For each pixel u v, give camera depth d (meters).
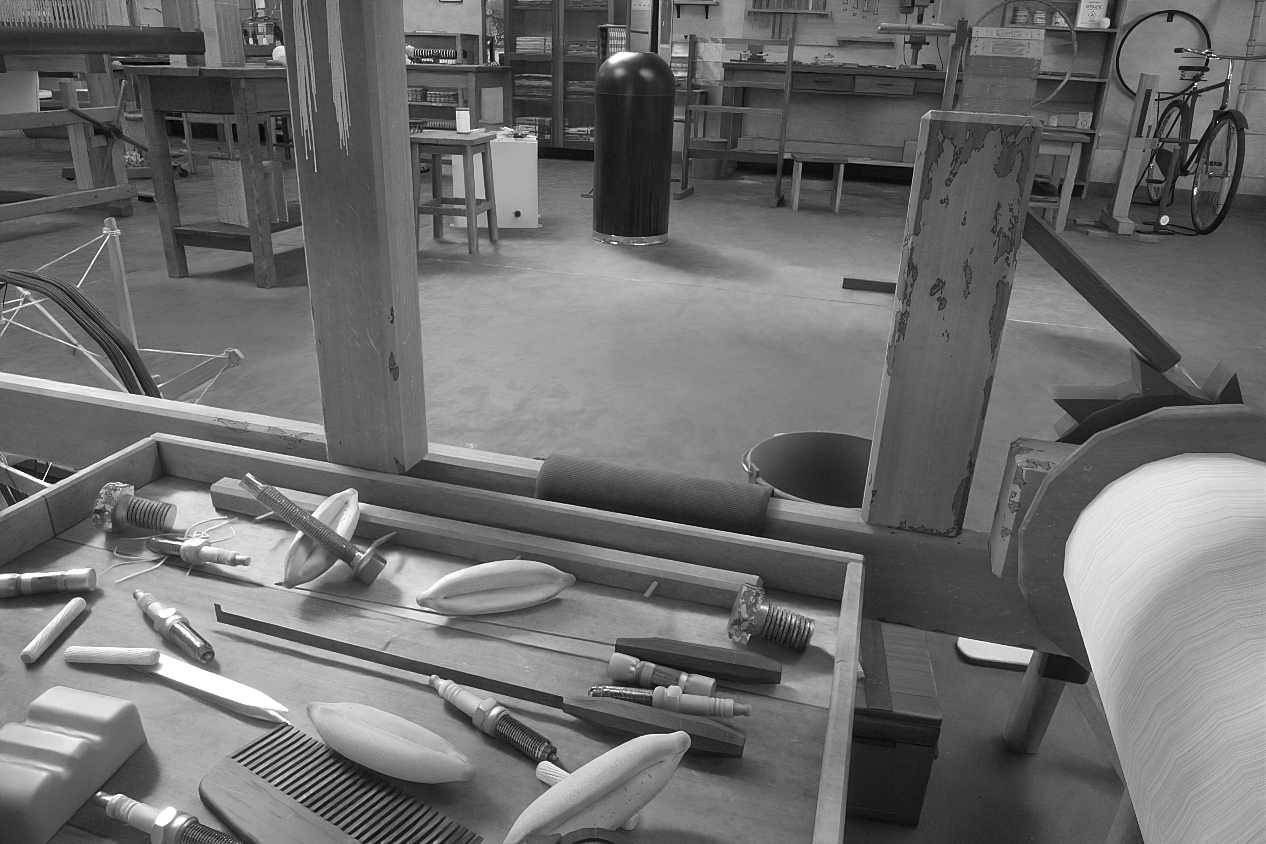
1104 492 0.428
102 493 0.530
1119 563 0.379
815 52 6.951
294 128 0.502
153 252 3.756
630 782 0.343
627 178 4.077
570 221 4.753
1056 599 0.462
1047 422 2.276
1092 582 0.396
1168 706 0.298
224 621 0.458
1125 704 0.327
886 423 0.509
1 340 2.601
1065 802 1.083
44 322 1.309
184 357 2.511
